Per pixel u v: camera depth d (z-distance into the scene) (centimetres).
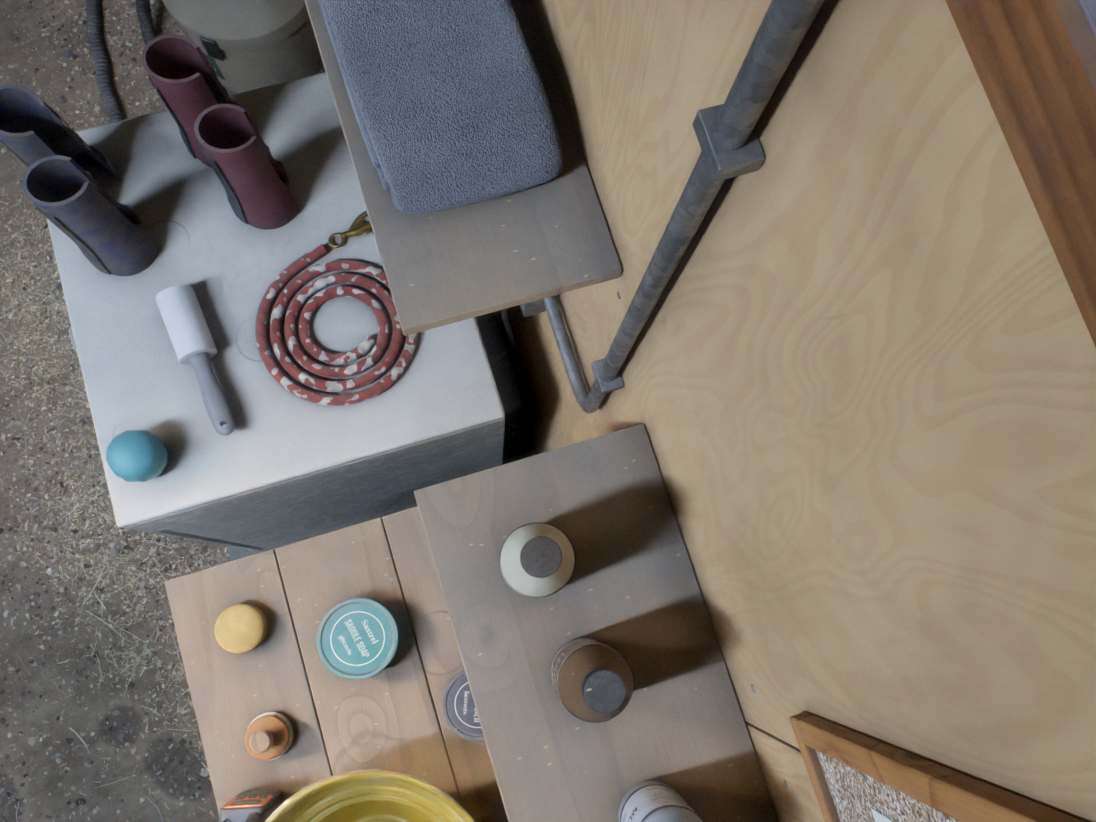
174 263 130.5
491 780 122.9
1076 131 20.3
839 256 40.0
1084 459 28.2
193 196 132.7
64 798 197.7
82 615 205.3
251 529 161.5
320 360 128.3
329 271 130.8
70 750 199.6
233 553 205.5
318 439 126.9
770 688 72.4
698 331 63.4
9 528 208.0
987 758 40.2
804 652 61.2
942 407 35.4
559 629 84.5
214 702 122.5
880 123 33.8
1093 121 19.8
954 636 39.9
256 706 122.8
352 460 127.1
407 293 77.4
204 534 151.0
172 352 128.0
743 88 39.3
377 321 129.8
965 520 36.1
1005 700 37.2
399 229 78.5
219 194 133.0
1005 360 30.7
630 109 63.8
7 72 229.6
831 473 47.9
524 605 84.7
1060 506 30.1
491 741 82.1
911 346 36.3
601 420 113.7
